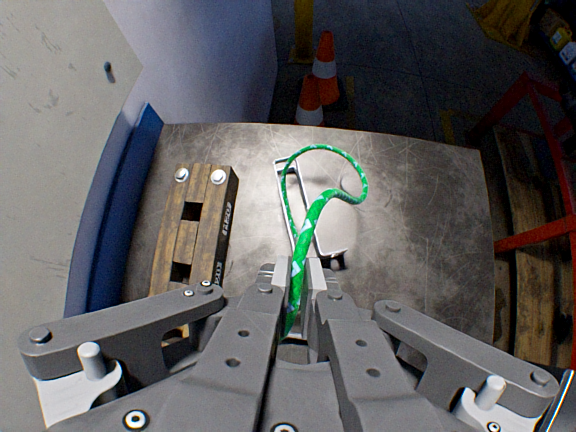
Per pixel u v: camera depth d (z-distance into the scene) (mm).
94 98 196
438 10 1783
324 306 72
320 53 1098
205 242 281
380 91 1433
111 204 286
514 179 999
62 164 172
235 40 682
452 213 324
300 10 1162
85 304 248
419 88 1441
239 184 349
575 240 550
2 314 107
